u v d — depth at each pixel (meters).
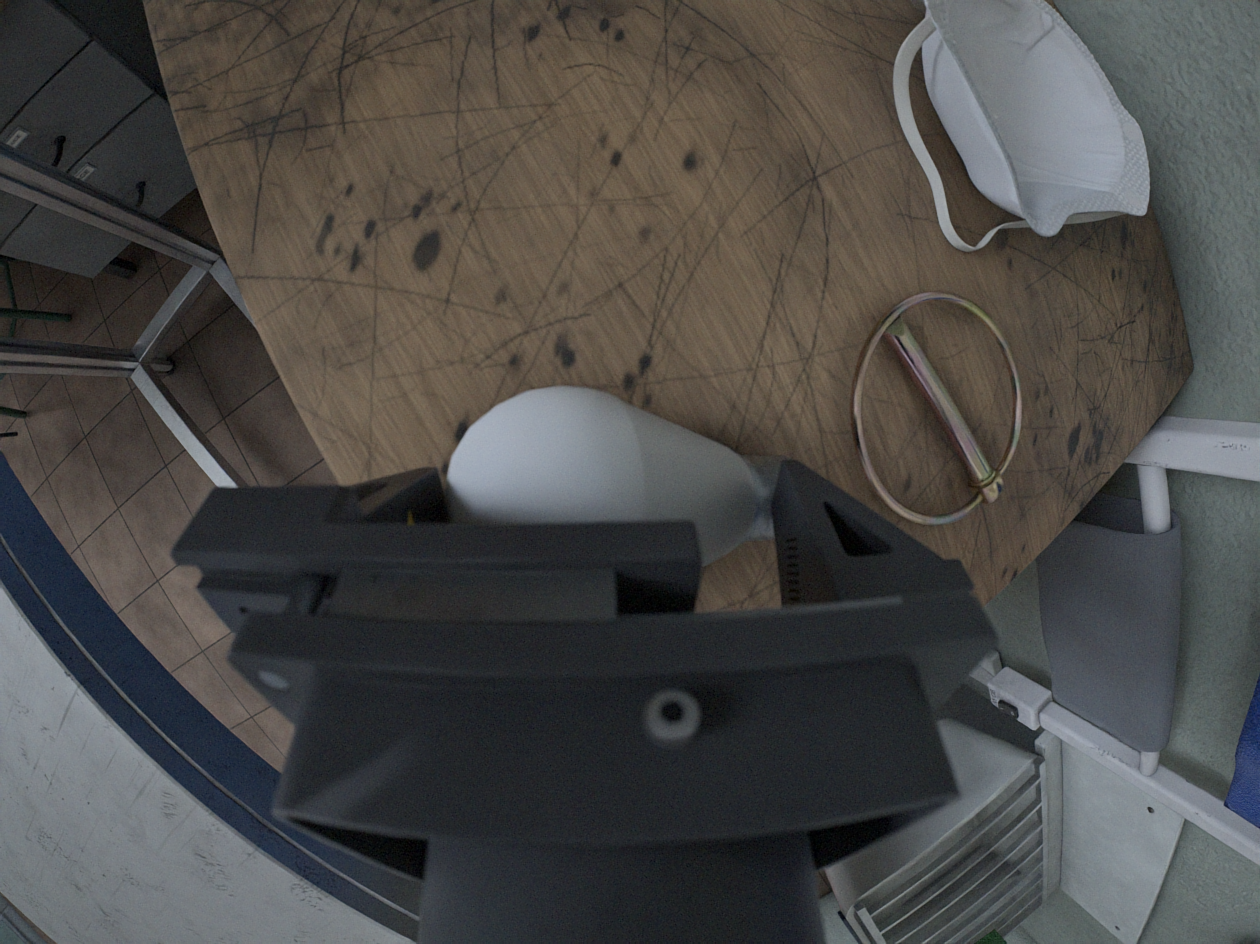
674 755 0.052
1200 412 0.237
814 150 0.164
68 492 0.845
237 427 0.927
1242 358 0.189
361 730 0.052
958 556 0.195
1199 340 0.218
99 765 0.143
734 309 0.165
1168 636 0.263
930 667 0.061
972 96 0.130
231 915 0.161
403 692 0.056
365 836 0.064
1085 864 0.525
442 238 0.147
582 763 0.051
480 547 0.070
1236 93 0.115
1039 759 0.509
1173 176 0.183
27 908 0.131
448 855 0.051
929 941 0.683
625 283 0.158
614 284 0.158
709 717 0.055
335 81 0.132
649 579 0.072
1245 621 0.233
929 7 0.113
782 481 0.128
